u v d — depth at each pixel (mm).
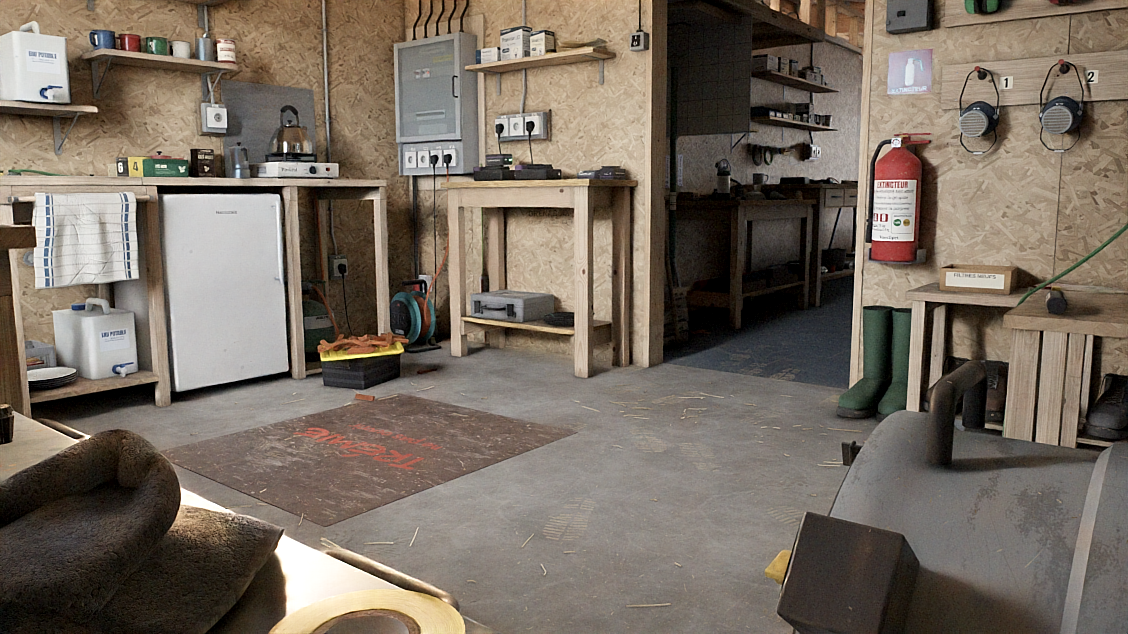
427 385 3396
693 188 5387
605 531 1909
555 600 1582
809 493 2142
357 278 4389
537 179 3667
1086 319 1051
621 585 1642
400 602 378
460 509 2047
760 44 5643
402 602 378
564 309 4010
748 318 5197
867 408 2862
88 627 371
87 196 2726
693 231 5432
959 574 631
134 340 3079
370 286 4462
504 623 1497
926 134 2790
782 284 5282
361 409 3008
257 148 3858
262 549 452
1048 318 1066
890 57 2928
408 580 480
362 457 2453
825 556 614
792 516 1989
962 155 2820
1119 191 2543
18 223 3097
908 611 622
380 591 388
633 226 3706
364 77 4316
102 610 378
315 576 445
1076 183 2615
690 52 4852
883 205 2844
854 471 726
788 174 6577
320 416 2913
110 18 3296
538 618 1514
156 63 3333
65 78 2909
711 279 5086
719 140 5616
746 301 6029
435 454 2480
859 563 598
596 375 3572
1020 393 1105
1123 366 2587
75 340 3004
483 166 4221
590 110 3785
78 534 393
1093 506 627
